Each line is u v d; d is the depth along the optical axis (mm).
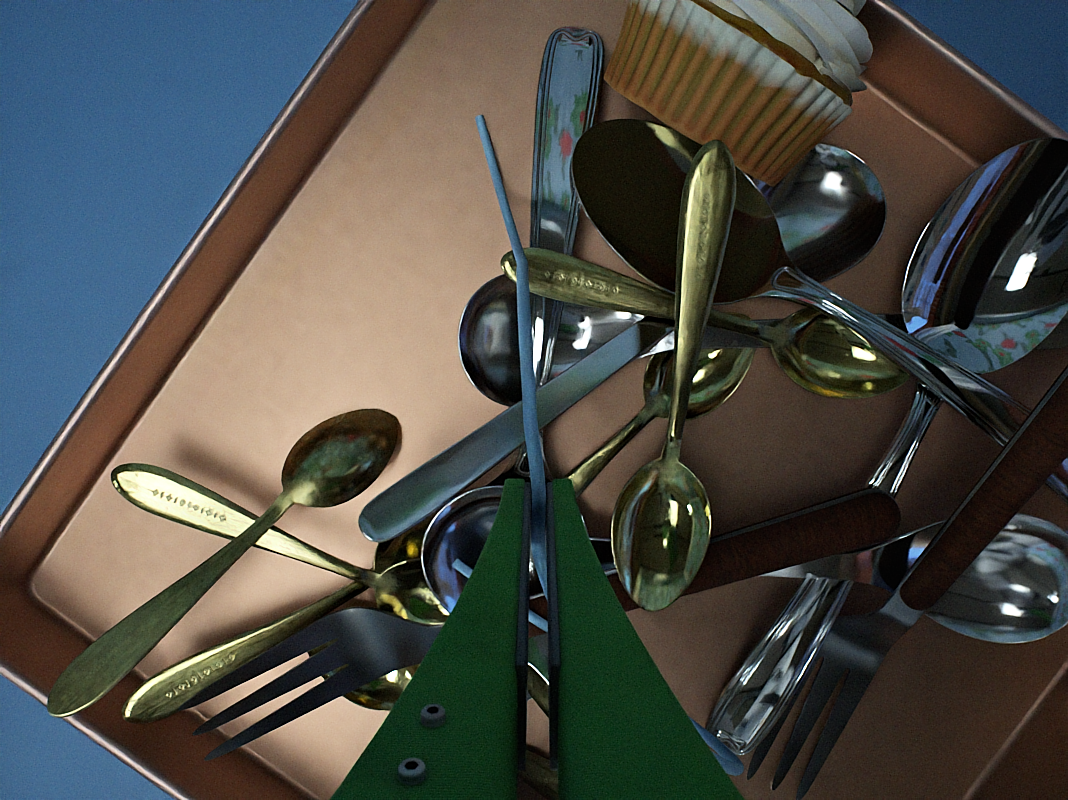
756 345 257
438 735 91
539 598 239
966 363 247
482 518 248
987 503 220
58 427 273
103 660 227
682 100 213
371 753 88
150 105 268
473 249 269
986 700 274
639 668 103
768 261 252
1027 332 245
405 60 267
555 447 272
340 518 273
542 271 247
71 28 268
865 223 260
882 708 274
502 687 100
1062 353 269
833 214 264
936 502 271
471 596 120
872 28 241
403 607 258
